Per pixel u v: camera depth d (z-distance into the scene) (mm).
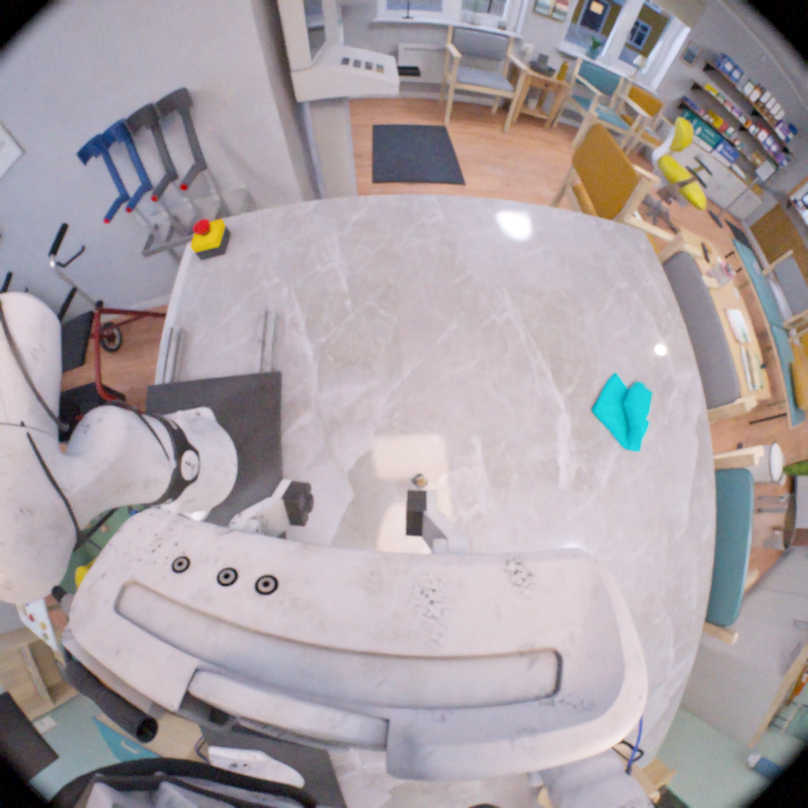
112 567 69
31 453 102
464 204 594
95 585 59
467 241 567
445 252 558
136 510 1058
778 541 773
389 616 72
